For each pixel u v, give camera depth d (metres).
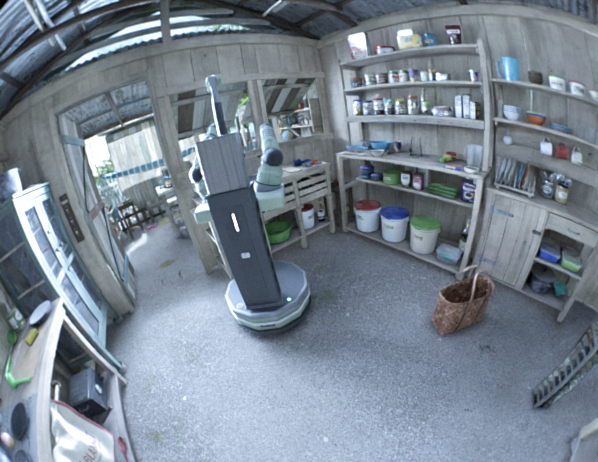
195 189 1.928
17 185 0.635
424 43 1.371
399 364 1.221
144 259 2.897
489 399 0.822
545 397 0.554
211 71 1.706
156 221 4.307
